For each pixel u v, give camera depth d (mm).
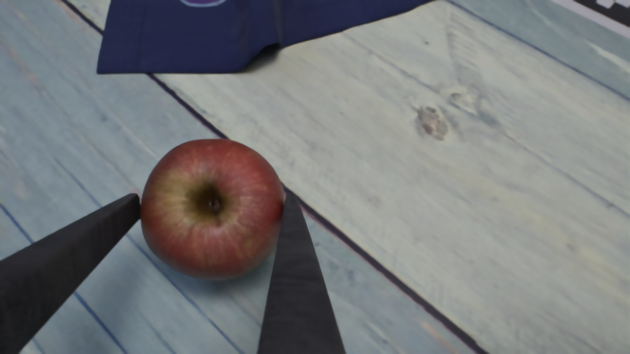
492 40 281
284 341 82
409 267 211
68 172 239
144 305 204
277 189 178
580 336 195
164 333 198
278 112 256
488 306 202
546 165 237
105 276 211
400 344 194
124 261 215
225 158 170
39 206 229
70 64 277
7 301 103
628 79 264
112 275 211
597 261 211
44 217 226
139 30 287
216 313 202
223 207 169
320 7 293
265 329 87
